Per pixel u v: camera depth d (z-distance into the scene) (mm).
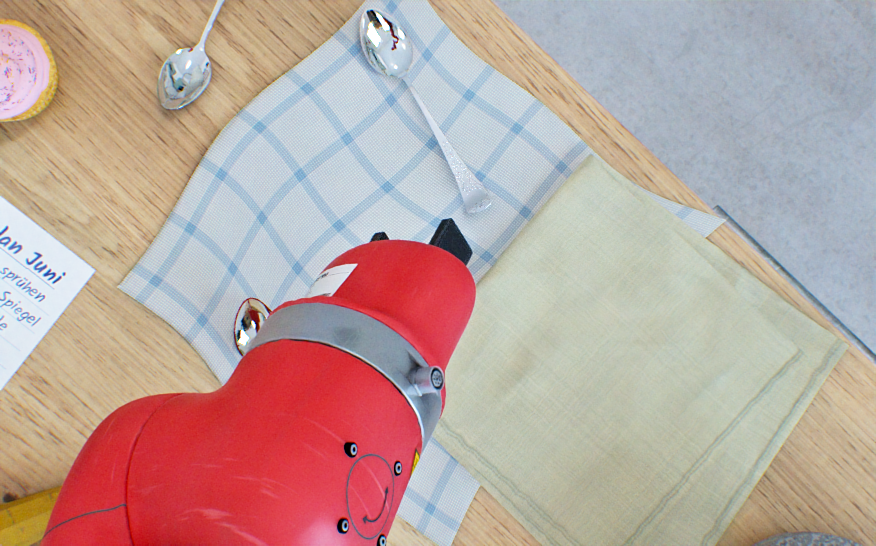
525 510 1107
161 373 1113
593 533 1105
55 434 1112
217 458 625
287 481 614
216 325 1113
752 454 1109
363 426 642
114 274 1116
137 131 1120
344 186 1118
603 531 1105
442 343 688
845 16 2031
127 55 1122
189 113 1121
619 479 1106
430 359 678
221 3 1115
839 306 2016
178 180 1119
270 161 1117
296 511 612
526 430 1106
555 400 1107
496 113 1120
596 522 1105
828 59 2029
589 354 1108
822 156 2024
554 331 1109
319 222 1116
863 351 1228
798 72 2028
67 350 1114
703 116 2026
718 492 1108
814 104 2026
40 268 1115
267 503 611
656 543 1107
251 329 1106
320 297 678
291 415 632
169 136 1120
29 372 1113
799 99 2027
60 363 1114
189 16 1124
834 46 2030
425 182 1118
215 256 1116
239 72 1122
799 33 2030
